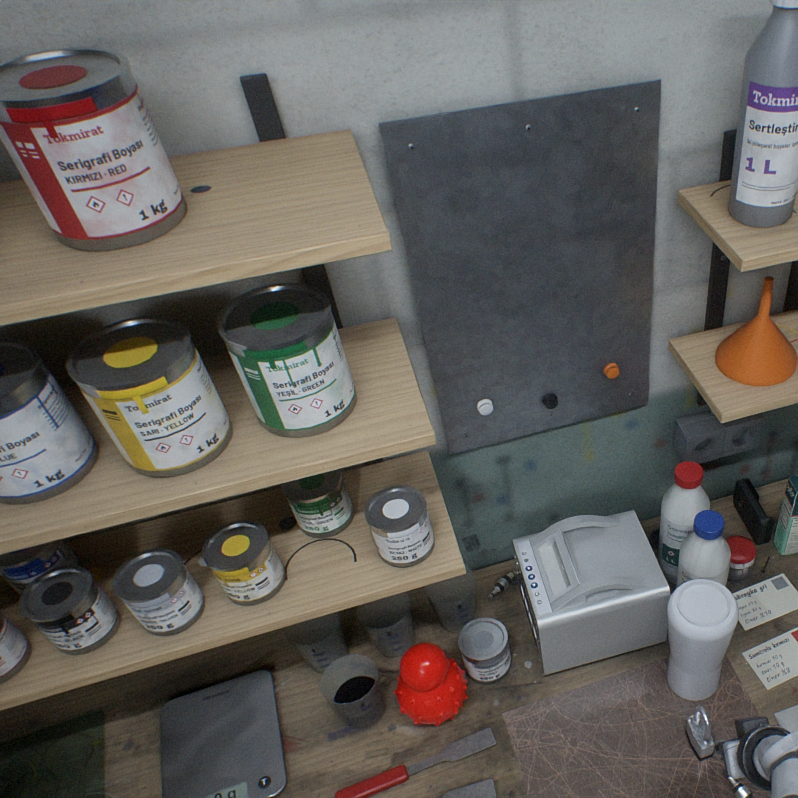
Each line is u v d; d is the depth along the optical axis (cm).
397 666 130.6
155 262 66.4
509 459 129.1
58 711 125.6
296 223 70.7
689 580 123.8
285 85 80.8
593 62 90.1
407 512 100.8
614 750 120.3
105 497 80.8
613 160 97.6
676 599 114.3
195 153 80.5
